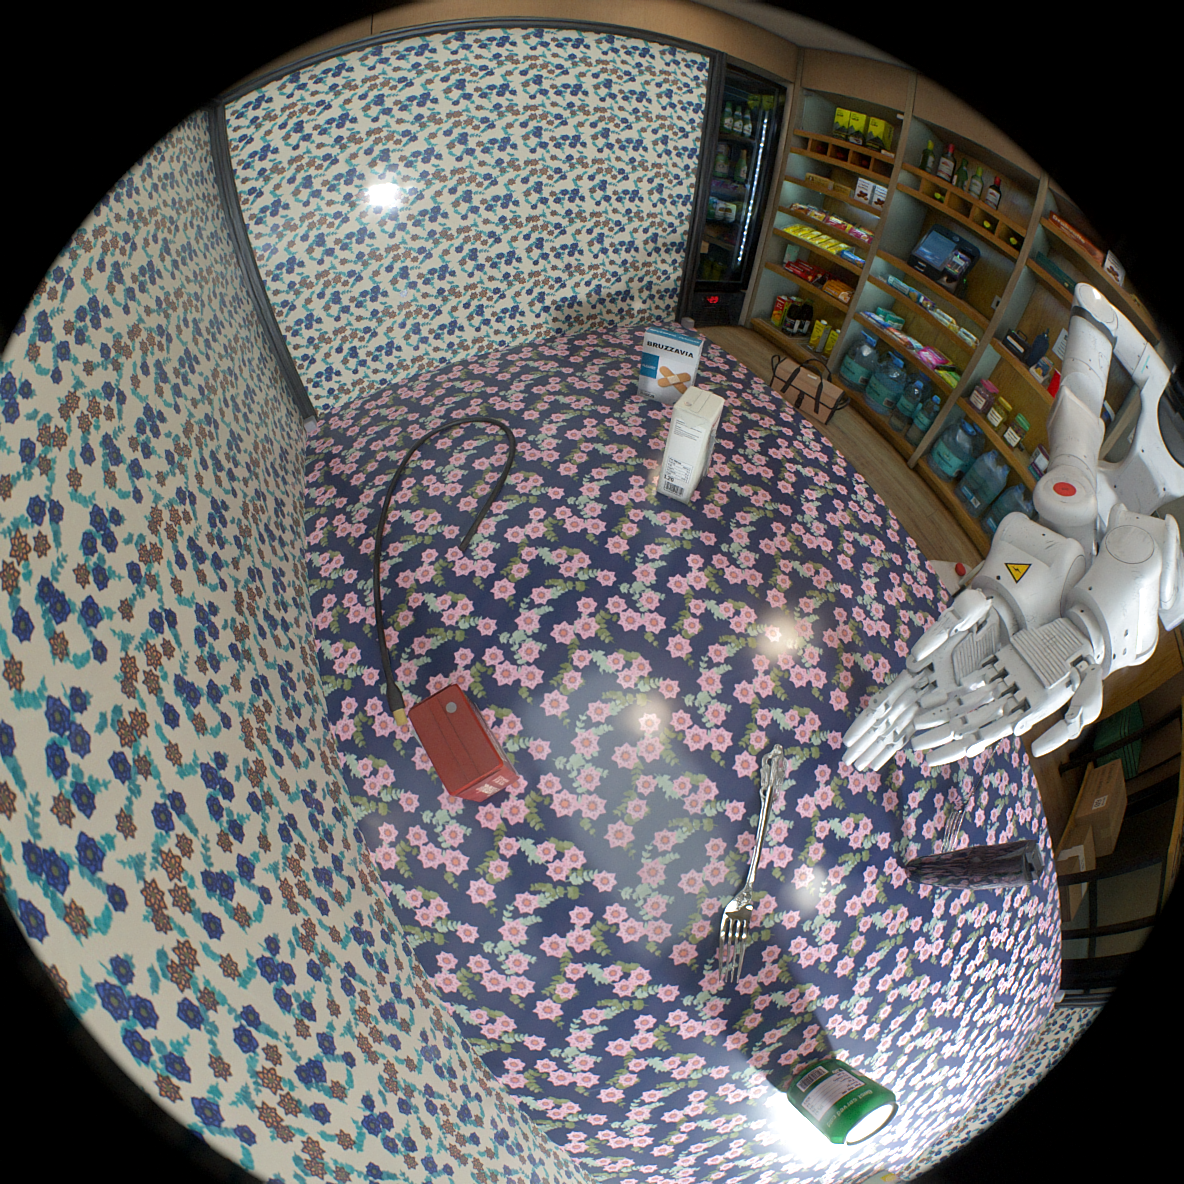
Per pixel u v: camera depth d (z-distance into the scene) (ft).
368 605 1.255
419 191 0.968
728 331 6.683
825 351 5.837
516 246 1.434
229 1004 0.211
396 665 1.171
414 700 1.128
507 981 0.795
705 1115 0.541
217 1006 0.189
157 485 0.477
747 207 4.398
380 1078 0.338
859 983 0.732
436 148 0.788
